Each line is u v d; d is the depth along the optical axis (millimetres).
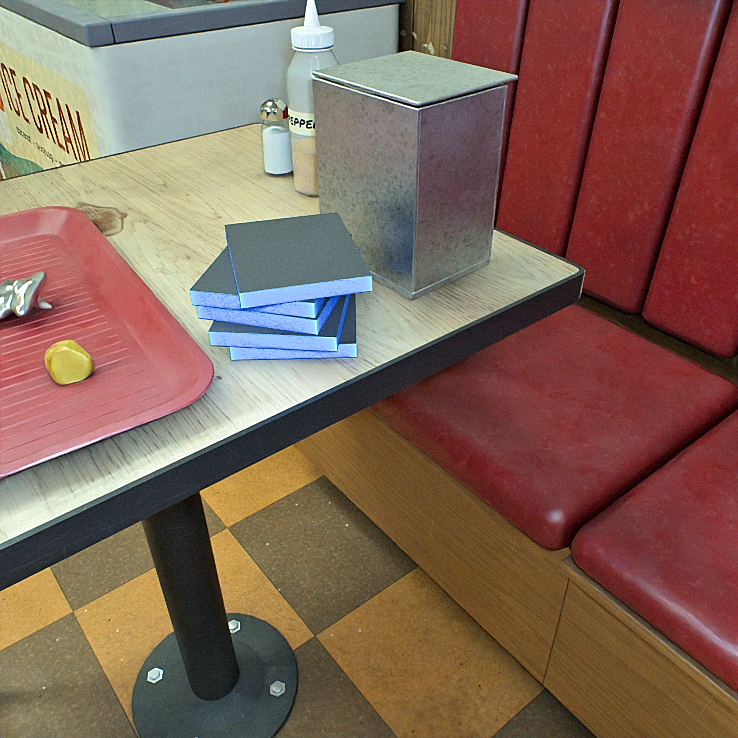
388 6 1410
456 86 554
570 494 827
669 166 999
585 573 806
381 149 570
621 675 869
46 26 1236
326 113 605
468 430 919
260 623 1203
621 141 1042
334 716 1081
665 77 961
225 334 533
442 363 583
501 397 975
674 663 733
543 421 933
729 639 676
